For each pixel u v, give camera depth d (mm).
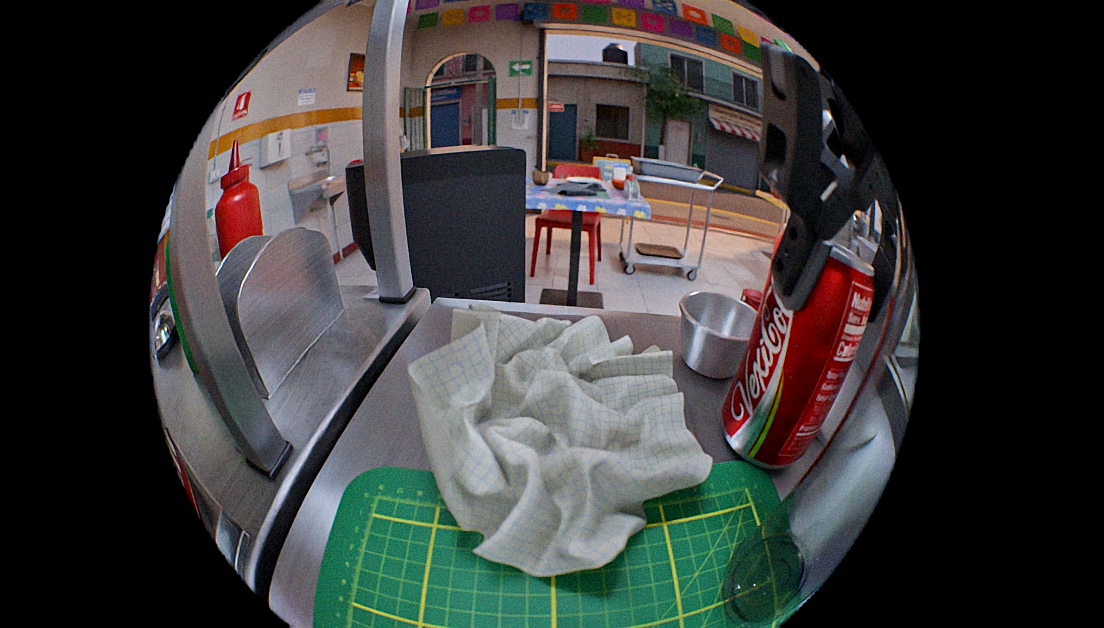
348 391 204
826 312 103
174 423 125
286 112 1709
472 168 571
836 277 95
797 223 93
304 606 72
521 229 674
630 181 1722
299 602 73
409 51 3231
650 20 2548
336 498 134
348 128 2649
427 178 546
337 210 2830
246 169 210
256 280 169
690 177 2245
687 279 2690
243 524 97
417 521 128
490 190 607
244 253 197
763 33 1680
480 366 142
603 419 163
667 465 153
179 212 57
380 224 265
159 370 166
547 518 114
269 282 184
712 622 77
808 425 123
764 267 3127
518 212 653
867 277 88
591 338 233
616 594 100
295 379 206
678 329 272
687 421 186
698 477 124
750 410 146
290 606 66
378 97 207
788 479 138
